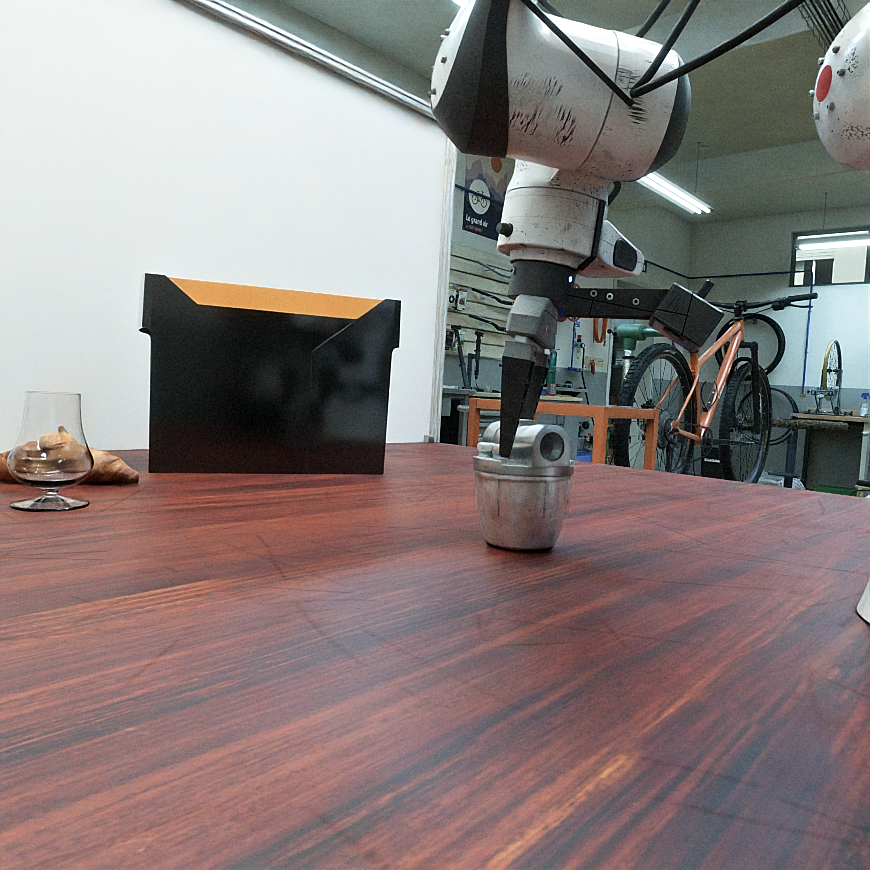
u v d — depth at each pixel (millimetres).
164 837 196
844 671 352
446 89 458
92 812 205
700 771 249
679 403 8177
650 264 7348
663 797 231
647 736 273
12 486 745
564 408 2139
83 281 1079
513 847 201
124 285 1127
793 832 214
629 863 196
